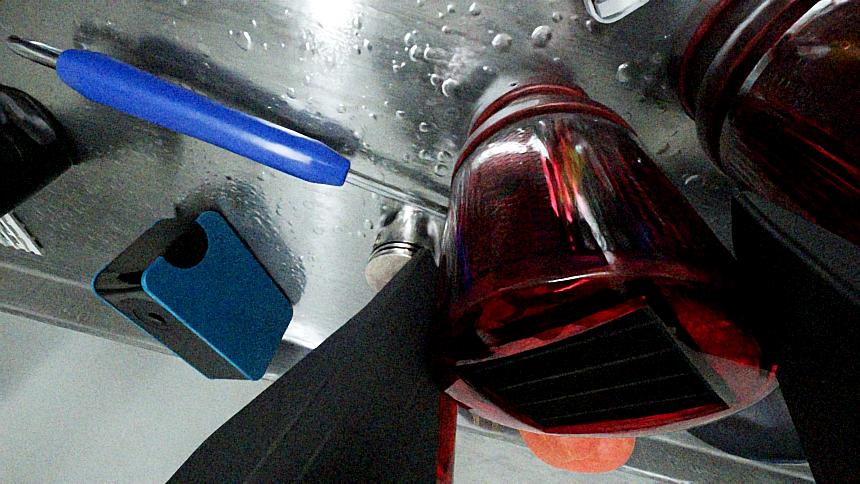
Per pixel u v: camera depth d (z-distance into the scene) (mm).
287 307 278
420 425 83
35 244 280
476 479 339
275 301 265
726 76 92
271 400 63
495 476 345
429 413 87
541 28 128
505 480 345
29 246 281
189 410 322
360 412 67
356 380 68
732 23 103
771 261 54
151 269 177
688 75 121
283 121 171
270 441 54
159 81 142
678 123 143
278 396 63
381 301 80
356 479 64
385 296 81
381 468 70
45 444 281
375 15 134
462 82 146
